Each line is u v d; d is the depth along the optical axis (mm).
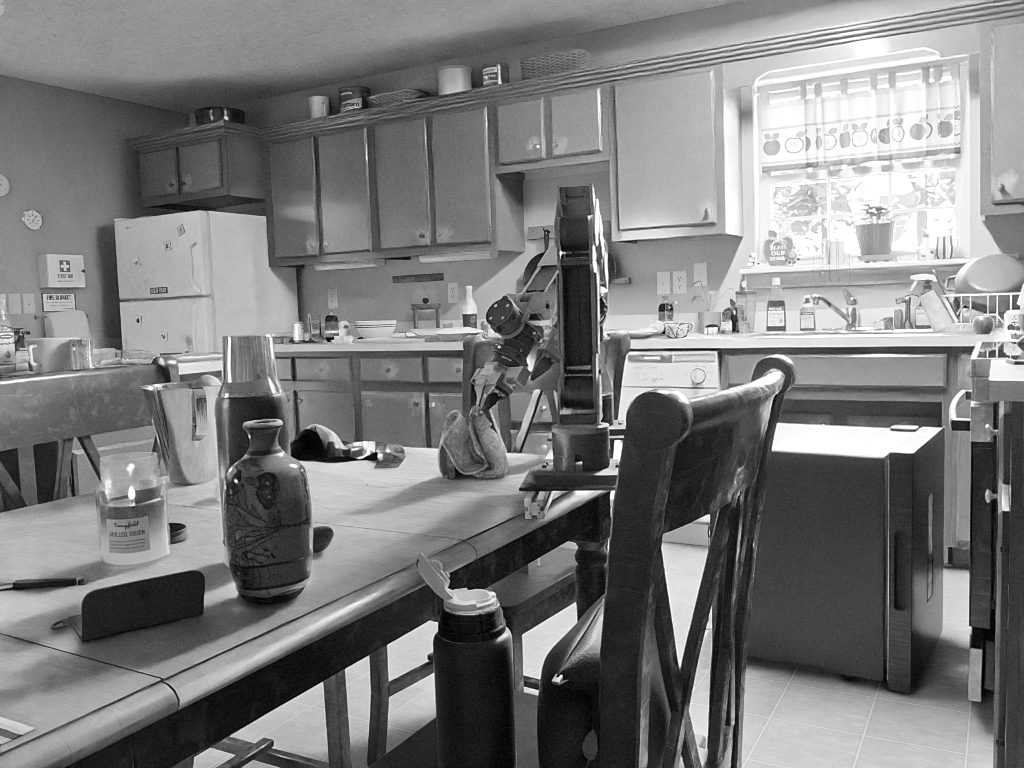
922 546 2405
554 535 1553
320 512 1400
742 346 3598
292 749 2163
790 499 2454
